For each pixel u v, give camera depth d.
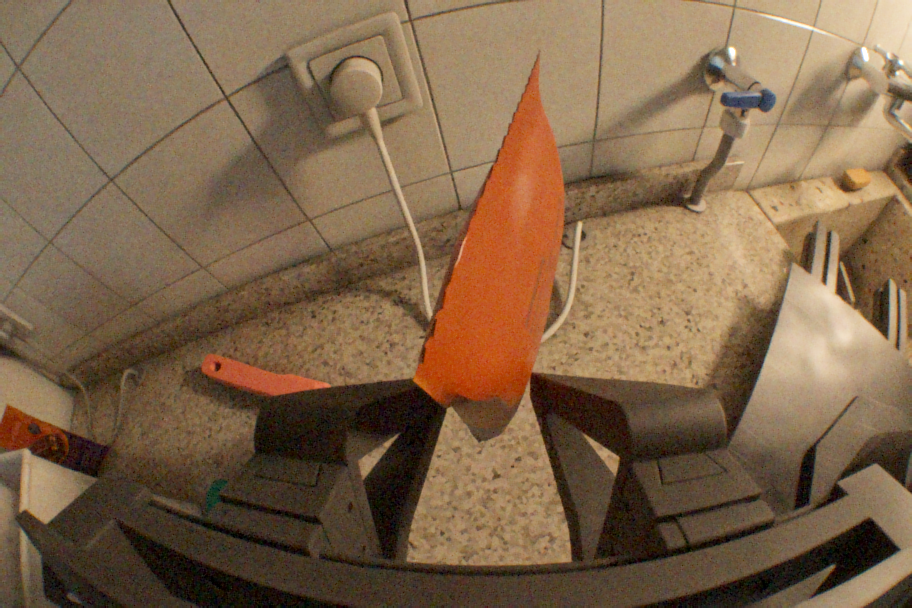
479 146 0.297
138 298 0.329
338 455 0.052
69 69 0.104
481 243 0.054
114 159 0.186
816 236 0.282
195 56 0.155
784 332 0.240
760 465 0.198
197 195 0.254
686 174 0.349
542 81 0.248
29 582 0.066
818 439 0.189
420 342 0.353
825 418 0.196
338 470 0.051
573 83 0.252
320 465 0.053
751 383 0.269
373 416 0.063
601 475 0.083
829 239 0.279
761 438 0.207
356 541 0.052
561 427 0.100
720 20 0.190
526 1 0.185
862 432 0.170
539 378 0.112
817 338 0.228
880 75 0.157
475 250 0.051
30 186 0.148
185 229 0.279
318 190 0.297
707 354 0.293
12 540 0.169
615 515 0.052
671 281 0.336
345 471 0.051
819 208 0.366
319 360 0.363
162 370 0.403
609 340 0.319
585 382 0.084
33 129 0.115
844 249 0.528
